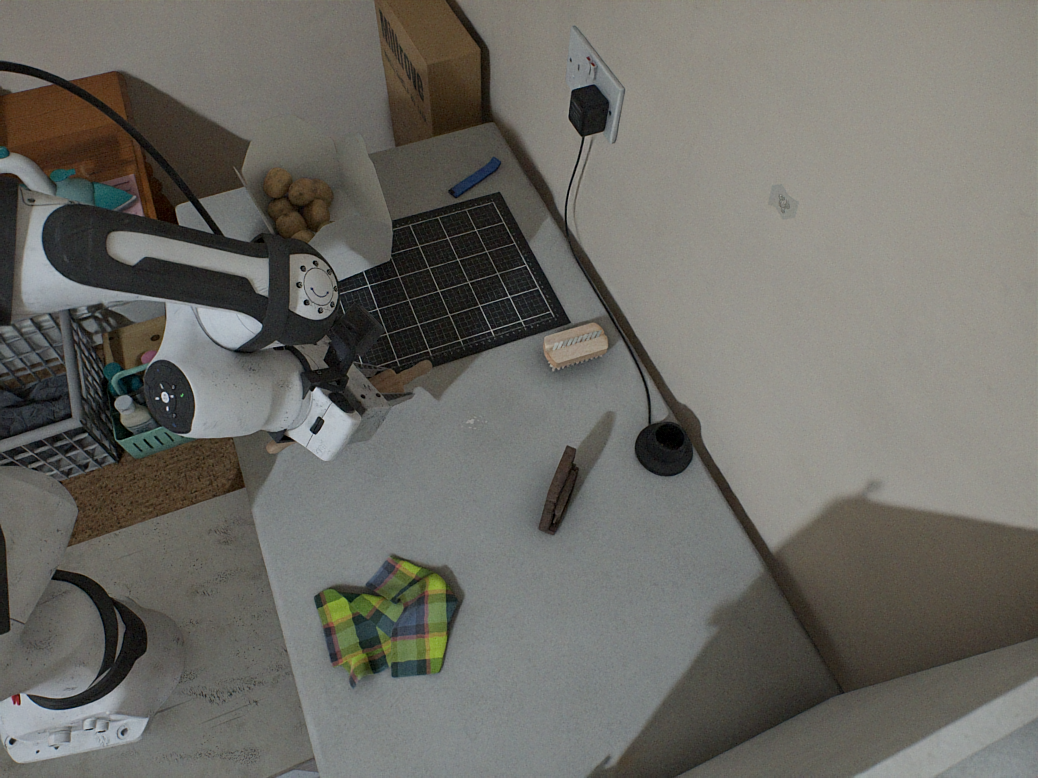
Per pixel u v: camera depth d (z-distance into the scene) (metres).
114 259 0.511
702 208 0.809
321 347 0.831
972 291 0.514
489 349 1.046
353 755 0.768
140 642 0.808
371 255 1.081
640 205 0.946
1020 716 0.362
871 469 0.686
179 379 0.623
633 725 0.792
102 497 1.671
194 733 0.859
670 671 0.822
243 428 0.681
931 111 0.496
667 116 0.813
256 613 0.934
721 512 0.925
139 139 0.615
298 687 0.805
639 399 1.010
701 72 0.726
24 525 0.609
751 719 0.798
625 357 1.046
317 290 0.640
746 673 0.824
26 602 0.614
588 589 0.868
